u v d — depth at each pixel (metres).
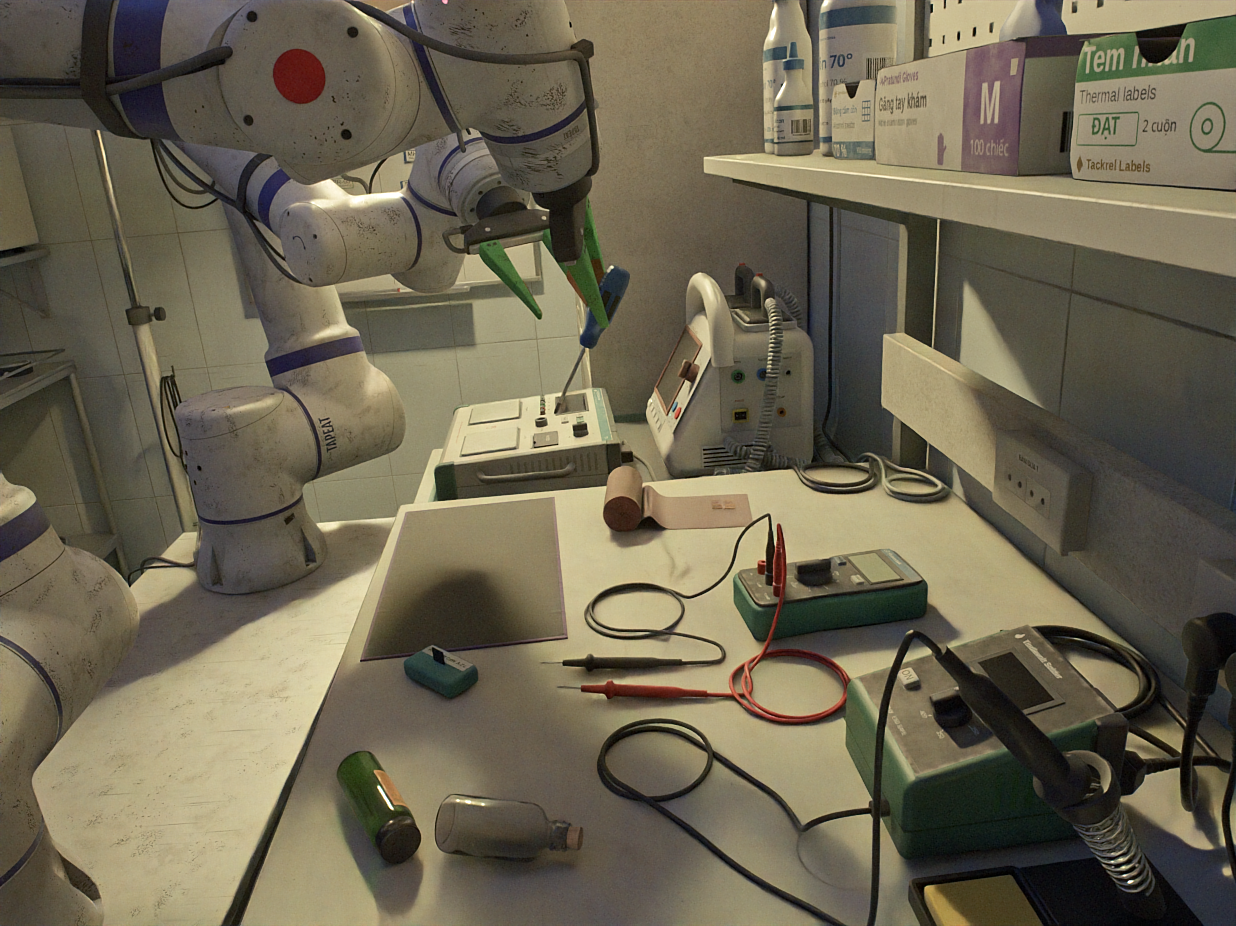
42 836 0.723
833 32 0.836
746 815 0.645
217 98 0.517
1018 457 0.805
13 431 2.683
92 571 0.871
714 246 1.737
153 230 2.532
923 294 1.174
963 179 0.461
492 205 1.010
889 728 0.615
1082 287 0.855
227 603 1.323
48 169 2.455
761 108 1.661
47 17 0.498
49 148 2.438
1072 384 0.887
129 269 2.438
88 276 2.557
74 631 0.804
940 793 0.567
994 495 0.859
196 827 0.874
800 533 1.086
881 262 1.383
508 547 1.098
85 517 2.791
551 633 0.899
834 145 0.810
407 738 0.756
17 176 2.402
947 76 0.523
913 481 1.217
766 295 1.368
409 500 2.862
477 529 1.155
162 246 2.548
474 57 0.589
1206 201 0.295
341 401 1.427
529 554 1.075
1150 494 0.658
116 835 0.869
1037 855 0.590
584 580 1.008
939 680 0.644
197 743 1.004
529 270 2.641
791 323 1.371
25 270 2.536
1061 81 0.437
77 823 0.888
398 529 1.178
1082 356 0.865
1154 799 0.629
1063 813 0.486
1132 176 0.371
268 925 0.577
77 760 0.986
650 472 1.474
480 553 1.087
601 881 0.596
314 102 0.514
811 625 0.866
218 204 2.525
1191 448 0.721
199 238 2.550
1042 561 0.976
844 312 1.585
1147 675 0.758
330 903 0.591
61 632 0.790
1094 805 0.474
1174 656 0.764
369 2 2.392
